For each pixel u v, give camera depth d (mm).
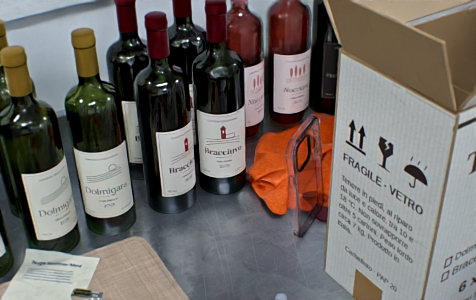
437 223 697
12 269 938
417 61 622
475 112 634
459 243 742
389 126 710
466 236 743
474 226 742
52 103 1142
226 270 928
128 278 916
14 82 822
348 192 813
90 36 844
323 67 1196
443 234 711
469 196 704
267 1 1262
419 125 671
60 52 1104
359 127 753
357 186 793
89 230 1002
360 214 807
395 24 611
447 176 662
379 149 737
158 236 988
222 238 981
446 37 827
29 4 1016
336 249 878
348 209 825
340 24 698
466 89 903
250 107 1138
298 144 884
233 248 964
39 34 1071
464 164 668
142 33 1164
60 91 1139
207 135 1004
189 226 1005
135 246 967
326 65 1192
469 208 716
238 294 891
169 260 947
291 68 1140
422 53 605
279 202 1028
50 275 922
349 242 847
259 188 1073
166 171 981
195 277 918
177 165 979
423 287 752
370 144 747
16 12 1011
